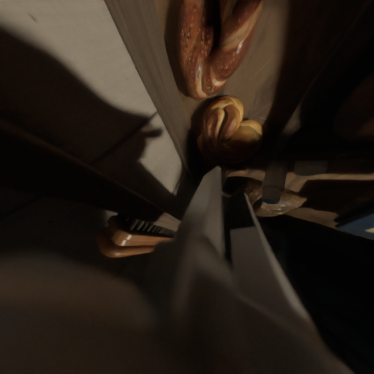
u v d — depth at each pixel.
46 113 0.109
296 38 0.119
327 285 1.753
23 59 0.101
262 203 0.261
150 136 0.197
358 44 0.104
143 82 0.167
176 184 0.314
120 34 0.141
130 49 0.141
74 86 0.118
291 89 0.139
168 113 0.195
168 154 0.251
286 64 0.129
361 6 0.102
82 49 0.120
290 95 0.142
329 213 0.273
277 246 2.060
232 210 0.073
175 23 0.149
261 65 0.135
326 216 0.285
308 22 0.113
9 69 0.098
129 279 0.254
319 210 0.278
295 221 1.688
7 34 0.098
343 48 0.106
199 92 0.164
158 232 0.148
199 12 0.117
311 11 0.111
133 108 0.163
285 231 2.168
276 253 2.016
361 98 0.108
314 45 0.118
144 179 0.211
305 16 0.112
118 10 0.124
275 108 0.155
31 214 0.117
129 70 0.151
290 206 0.243
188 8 0.117
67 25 0.114
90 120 0.129
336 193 0.223
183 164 0.317
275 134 0.179
